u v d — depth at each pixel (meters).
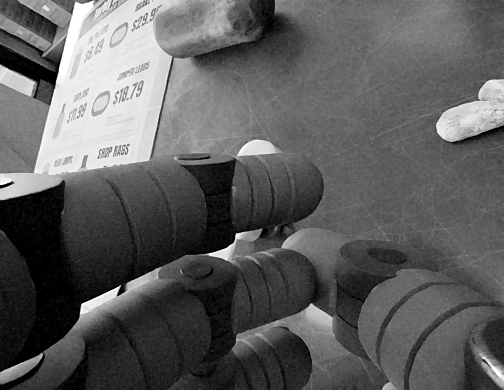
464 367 0.071
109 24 0.537
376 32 0.229
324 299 0.120
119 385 0.073
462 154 0.177
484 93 0.171
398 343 0.086
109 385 0.072
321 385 0.193
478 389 0.065
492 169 0.167
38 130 1.694
